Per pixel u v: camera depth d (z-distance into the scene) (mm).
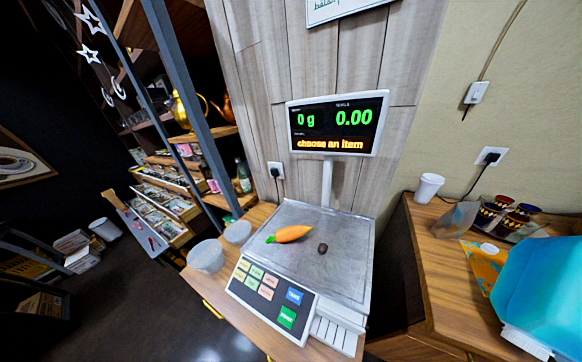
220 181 615
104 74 1109
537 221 421
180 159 765
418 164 626
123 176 2011
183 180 1134
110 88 1171
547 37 295
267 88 433
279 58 363
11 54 1071
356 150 313
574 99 319
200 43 573
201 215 1028
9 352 738
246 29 358
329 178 410
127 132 1552
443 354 331
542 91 334
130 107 1341
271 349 275
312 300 277
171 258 977
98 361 786
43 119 1256
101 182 1798
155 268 1444
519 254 252
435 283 334
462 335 239
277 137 525
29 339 780
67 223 1555
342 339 244
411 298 387
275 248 366
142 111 1090
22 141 1175
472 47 357
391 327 445
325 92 362
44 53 1180
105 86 1138
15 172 1177
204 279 426
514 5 292
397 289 495
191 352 841
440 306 290
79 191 1614
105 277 1375
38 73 1177
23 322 753
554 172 399
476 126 452
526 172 436
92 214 1766
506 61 339
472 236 425
